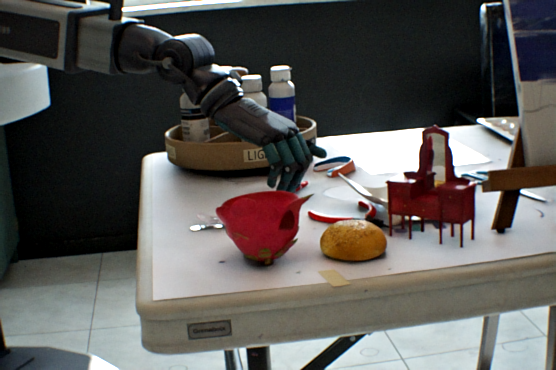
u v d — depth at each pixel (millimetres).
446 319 902
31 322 2687
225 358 1612
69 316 2727
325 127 3357
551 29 1000
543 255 920
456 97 3403
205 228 1097
